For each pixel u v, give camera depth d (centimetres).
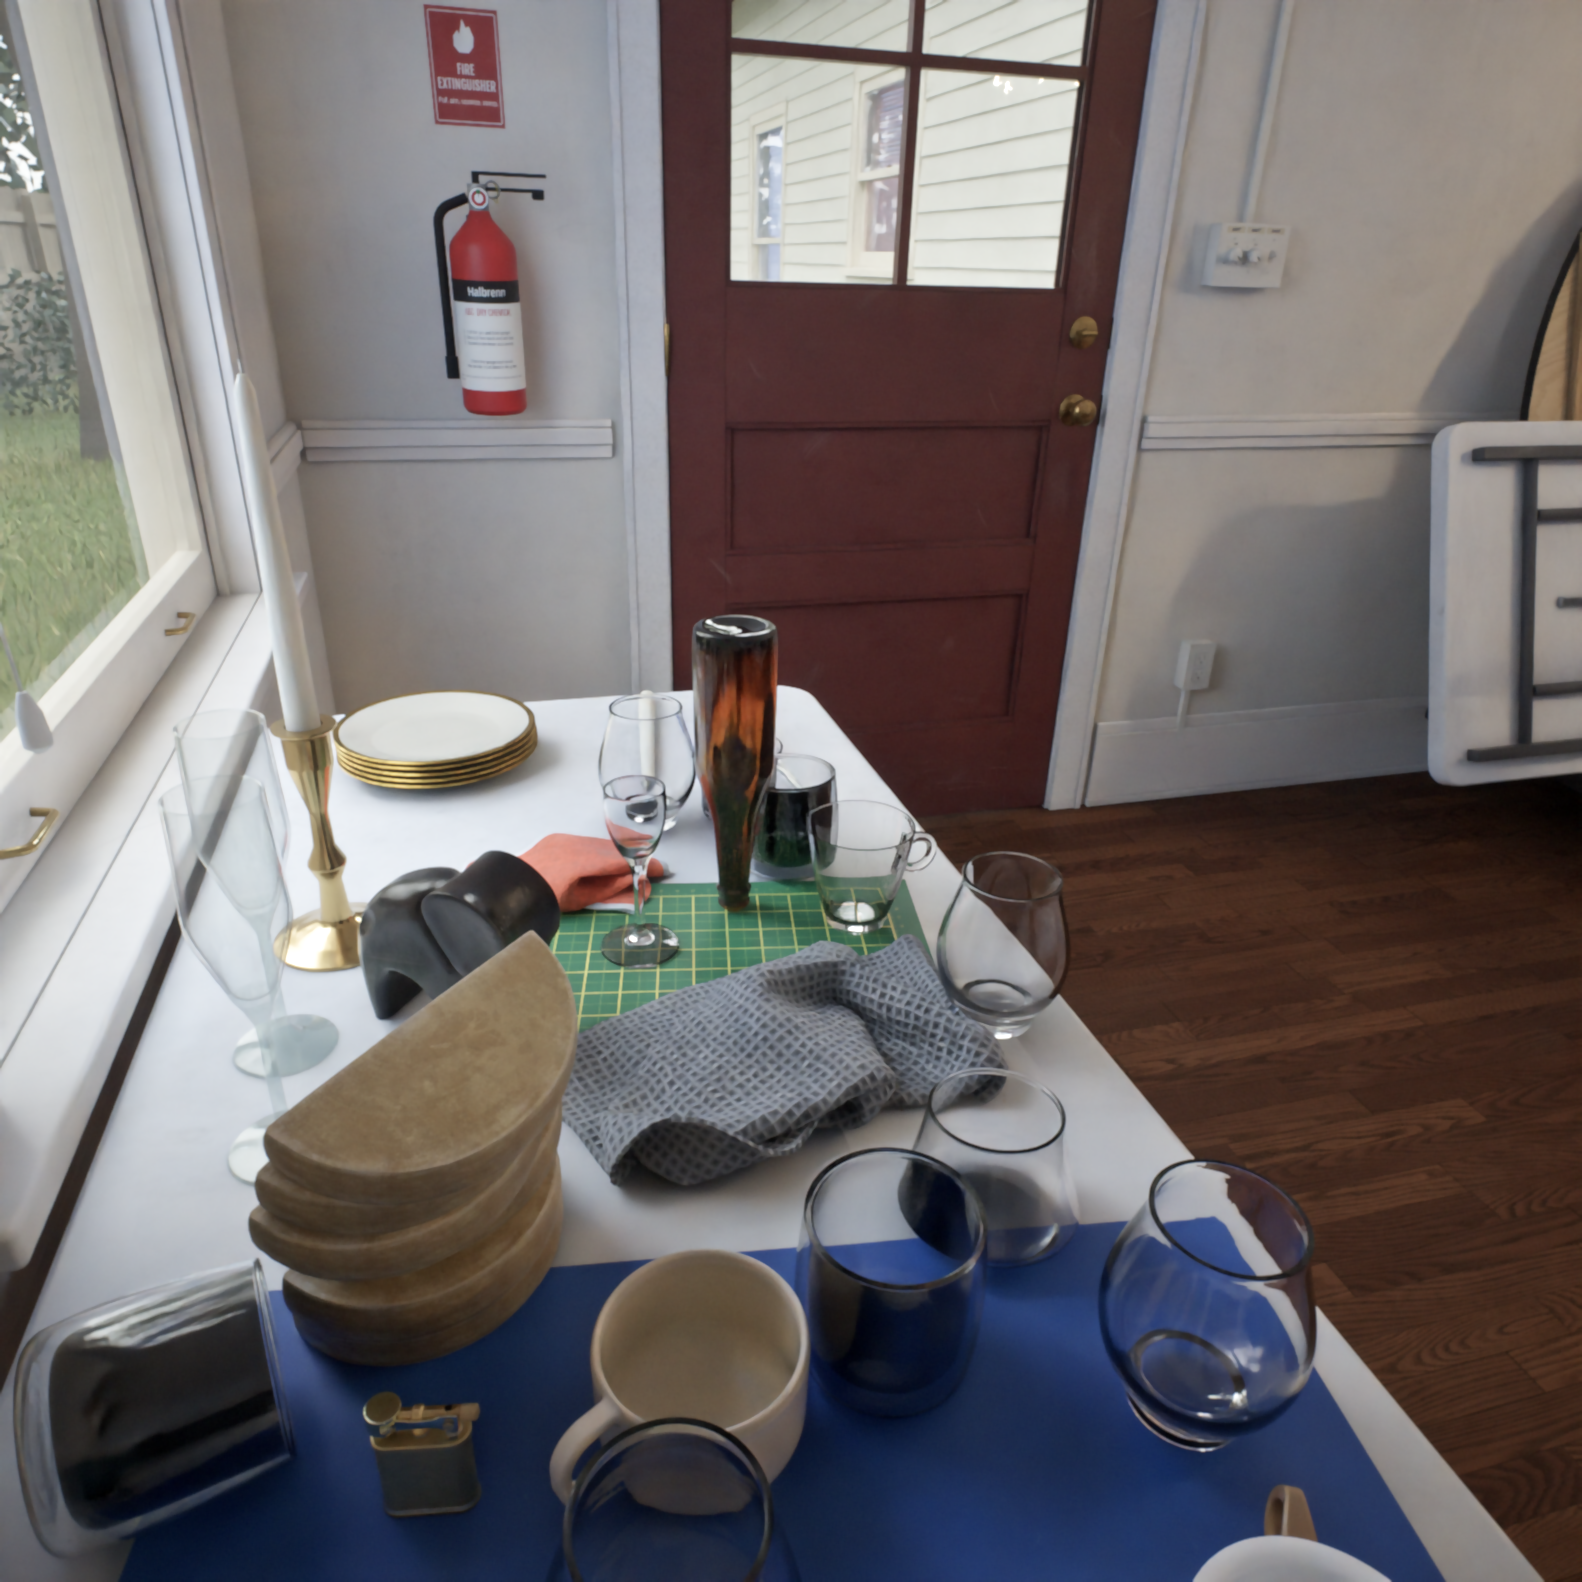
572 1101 66.5
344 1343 49.6
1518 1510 120.7
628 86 185.4
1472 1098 181.1
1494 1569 44.2
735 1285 49.5
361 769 102.1
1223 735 278.1
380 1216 43.7
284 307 186.6
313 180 180.3
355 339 191.3
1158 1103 177.7
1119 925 225.9
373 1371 50.1
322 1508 44.7
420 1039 45.5
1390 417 252.2
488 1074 45.1
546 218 191.4
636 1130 59.2
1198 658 262.6
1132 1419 49.1
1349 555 267.0
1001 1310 54.0
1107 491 240.8
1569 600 240.8
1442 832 268.4
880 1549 43.8
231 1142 63.1
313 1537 43.7
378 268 187.8
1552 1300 145.6
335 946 79.5
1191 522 251.3
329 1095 43.1
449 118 181.6
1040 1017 75.8
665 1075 66.4
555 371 202.0
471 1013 46.9
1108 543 246.2
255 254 176.7
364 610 210.6
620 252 195.0
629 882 87.3
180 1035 71.5
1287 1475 47.0
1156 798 280.3
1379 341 244.9
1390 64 219.9
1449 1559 44.5
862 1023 70.4
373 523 204.5
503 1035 46.5
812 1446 47.5
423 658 217.4
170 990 75.8
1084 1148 64.5
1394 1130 173.7
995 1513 45.2
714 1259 49.1
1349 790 289.0
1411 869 251.0
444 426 199.6
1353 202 229.8
